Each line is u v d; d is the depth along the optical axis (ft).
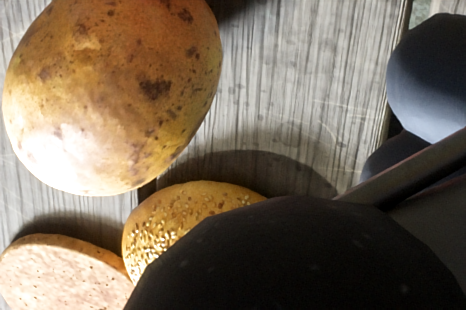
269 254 0.213
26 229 1.746
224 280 0.212
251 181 1.546
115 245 1.717
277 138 1.478
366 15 1.308
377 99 1.390
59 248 1.694
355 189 0.240
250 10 1.346
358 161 1.470
